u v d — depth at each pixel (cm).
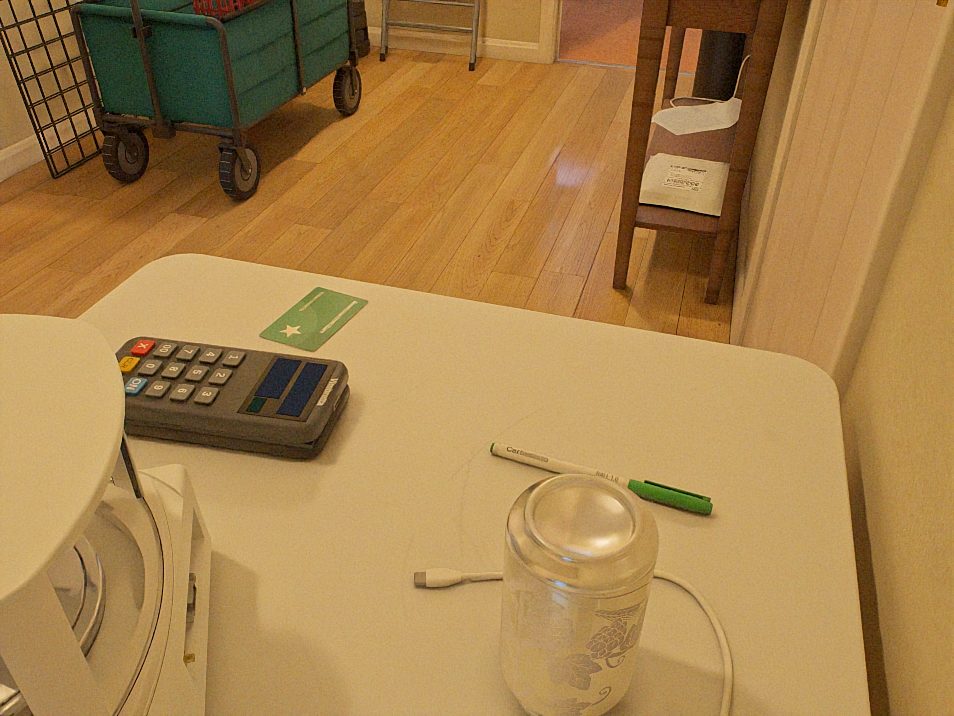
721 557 48.7
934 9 63.9
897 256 60.5
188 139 296.0
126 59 240.6
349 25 300.8
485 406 59.7
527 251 232.6
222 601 45.4
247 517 50.5
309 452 54.1
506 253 231.4
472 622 44.6
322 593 46.0
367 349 65.2
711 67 284.4
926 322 50.6
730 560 48.5
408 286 215.8
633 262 228.6
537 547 33.6
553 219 249.4
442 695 41.1
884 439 55.0
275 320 68.4
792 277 118.2
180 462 54.3
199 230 239.0
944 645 38.6
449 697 41.0
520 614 35.5
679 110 271.2
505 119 319.2
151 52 237.0
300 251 230.0
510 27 376.8
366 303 70.6
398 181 269.8
